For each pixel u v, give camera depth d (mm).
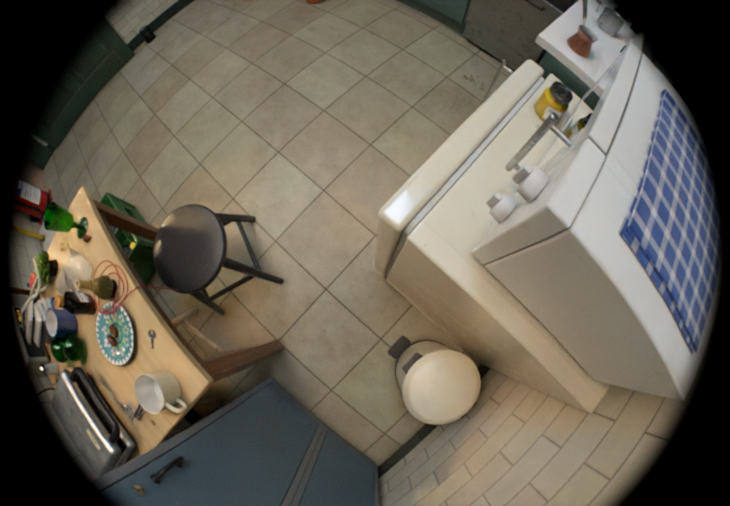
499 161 542
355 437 1263
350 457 1103
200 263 934
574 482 380
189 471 461
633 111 269
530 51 1244
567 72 560
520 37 1210
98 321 589
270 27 1611
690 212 242
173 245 945
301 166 1447
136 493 296
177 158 1477
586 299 306
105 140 1530
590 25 550
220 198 1434
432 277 616
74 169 1513
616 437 376
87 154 1524
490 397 992
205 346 1331
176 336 629
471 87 1507
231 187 1441
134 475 330
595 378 447
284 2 1656
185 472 449
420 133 1464
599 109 281
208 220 952
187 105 1531
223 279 1376
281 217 1413
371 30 1582
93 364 590
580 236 247
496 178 537
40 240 963
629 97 280
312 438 1050
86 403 488
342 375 1307
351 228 1399
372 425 1271
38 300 560
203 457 538
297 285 1367
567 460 451
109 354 580
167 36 1665
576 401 485
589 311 318
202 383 587
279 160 1455
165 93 1558
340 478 893
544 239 304
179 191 1447
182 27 1671
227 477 536
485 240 443
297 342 1331
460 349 1314
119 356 582
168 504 334
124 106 1567
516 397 847
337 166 1444
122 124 1541
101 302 616
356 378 1305
